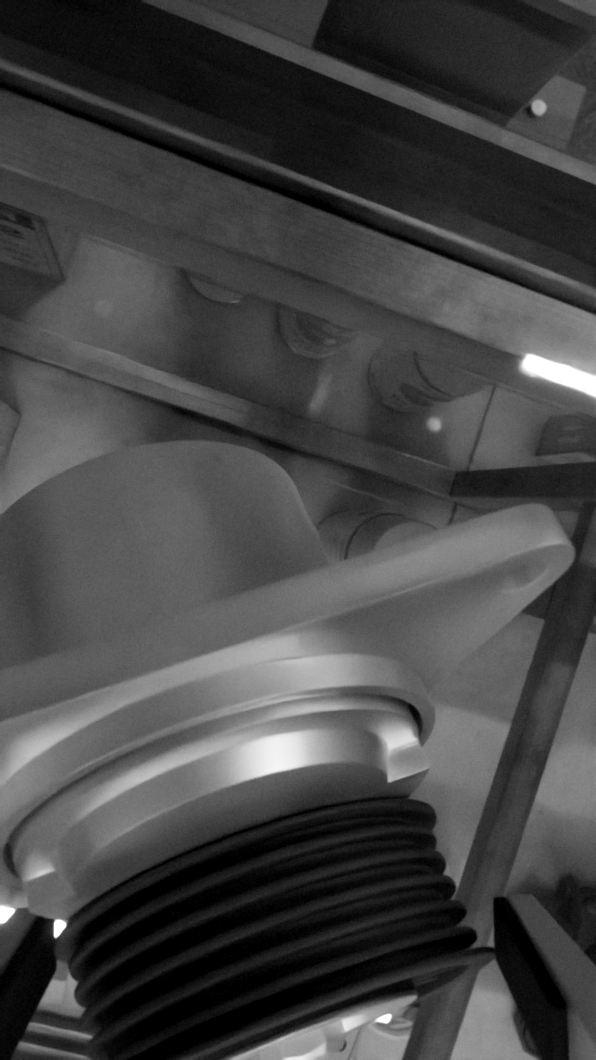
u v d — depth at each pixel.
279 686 0.105
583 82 1.136
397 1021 0.695
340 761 0.114
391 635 0.112
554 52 0.545
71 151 0.179
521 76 0.571
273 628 0.102
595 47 1.136
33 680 0.099
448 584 0.106
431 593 0.106
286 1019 0.113
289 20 1.067
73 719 0.102
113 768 0.104
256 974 0.118
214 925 0.121
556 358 0.195
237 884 0.123
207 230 0.183
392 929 0.124
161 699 0.103
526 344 0.194
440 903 0.130
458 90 0.590
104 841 0.109
